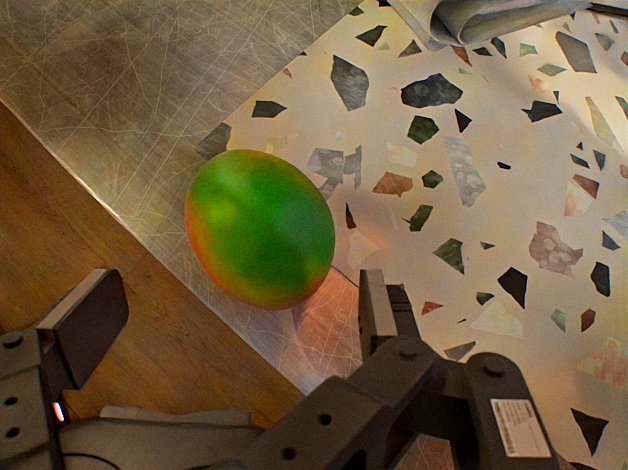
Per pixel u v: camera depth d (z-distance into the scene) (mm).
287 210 143
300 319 214
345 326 214
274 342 210
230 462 58
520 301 220
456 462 86
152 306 1097
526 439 67
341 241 226
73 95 250
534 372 208
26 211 1162
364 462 73
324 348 210
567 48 278
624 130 259
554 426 200
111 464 65
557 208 238
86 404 1012
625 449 197
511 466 62
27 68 256
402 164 242
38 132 241
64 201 1177
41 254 1126
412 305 217
